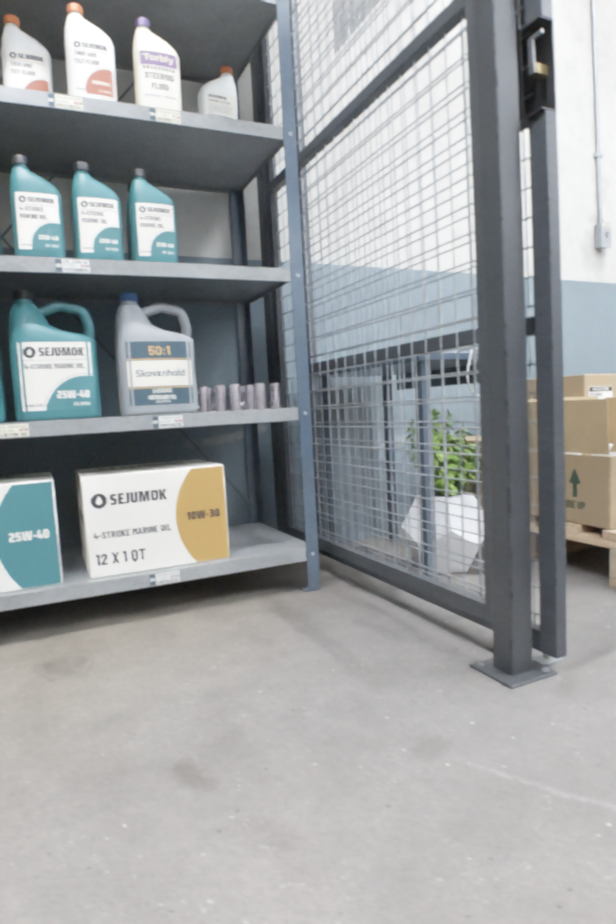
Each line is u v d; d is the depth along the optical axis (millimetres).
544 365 1019
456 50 2283
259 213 1942
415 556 1794
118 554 1434
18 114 1361
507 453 1016
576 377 2045
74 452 1789
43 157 1597
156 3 1497
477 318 1070
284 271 1541
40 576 1363
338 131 1484
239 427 2003
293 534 1950
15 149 1538
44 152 1568
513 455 1019
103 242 1377
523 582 1047
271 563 1577
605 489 1529
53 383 1356
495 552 1064
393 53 2167
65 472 1781
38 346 1338
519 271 1000
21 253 1307
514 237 991
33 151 1557
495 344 1018
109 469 1558
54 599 1355
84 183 1355
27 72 1361
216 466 1523
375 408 2222
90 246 1366
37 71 1370
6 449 1710
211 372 1951
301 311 1568
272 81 1814
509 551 1032
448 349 1167
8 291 1598
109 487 1416
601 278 2689
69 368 1369
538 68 971
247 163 1723
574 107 2561
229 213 1945
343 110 1426
